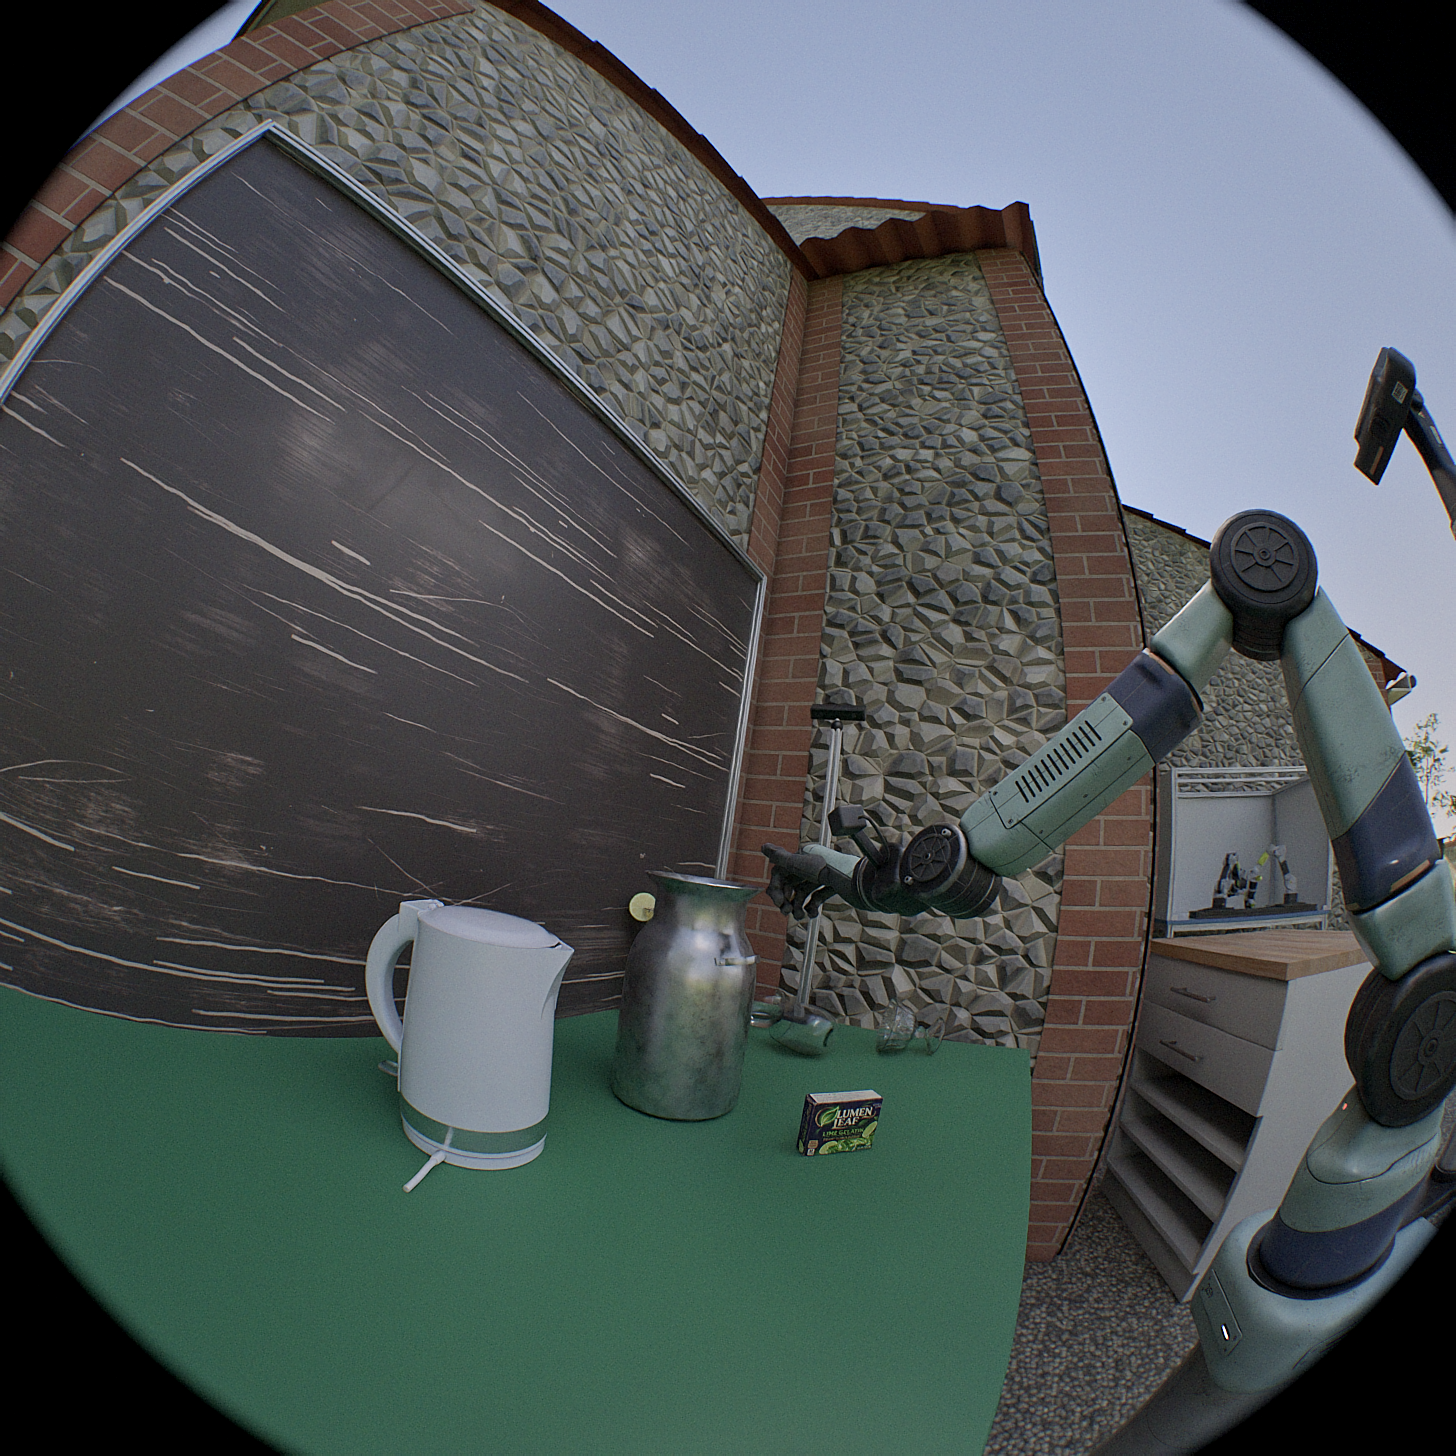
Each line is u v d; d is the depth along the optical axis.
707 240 1.406
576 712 0.882
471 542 0.691
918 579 1.563
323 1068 0.384
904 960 1.262
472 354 0.647
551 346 0.895
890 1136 0.508
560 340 0.914
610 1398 0.108
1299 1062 0.517
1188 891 2.701
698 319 1.375
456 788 0.675
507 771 0.754
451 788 0.668
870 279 2.125
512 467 0.744
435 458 0.623
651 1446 0.073
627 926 0.976
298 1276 0.109
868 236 1.910
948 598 1.501
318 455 0.472
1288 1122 0.468
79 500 0.209
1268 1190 0.408
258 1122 0.239
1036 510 1.439
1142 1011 1.207
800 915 0.593
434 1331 0.122
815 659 1.635
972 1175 0.397
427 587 0.633
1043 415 1.498
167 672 0.336
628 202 1.034
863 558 1.672
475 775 0.704
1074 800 0.369
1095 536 1.321
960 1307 0.193
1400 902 0.133
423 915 0.413
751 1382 0.135
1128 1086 1.152
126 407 0.231
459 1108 0.335
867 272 2.156
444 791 0.658
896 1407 0.102
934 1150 0.464
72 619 0.225
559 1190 0.331
